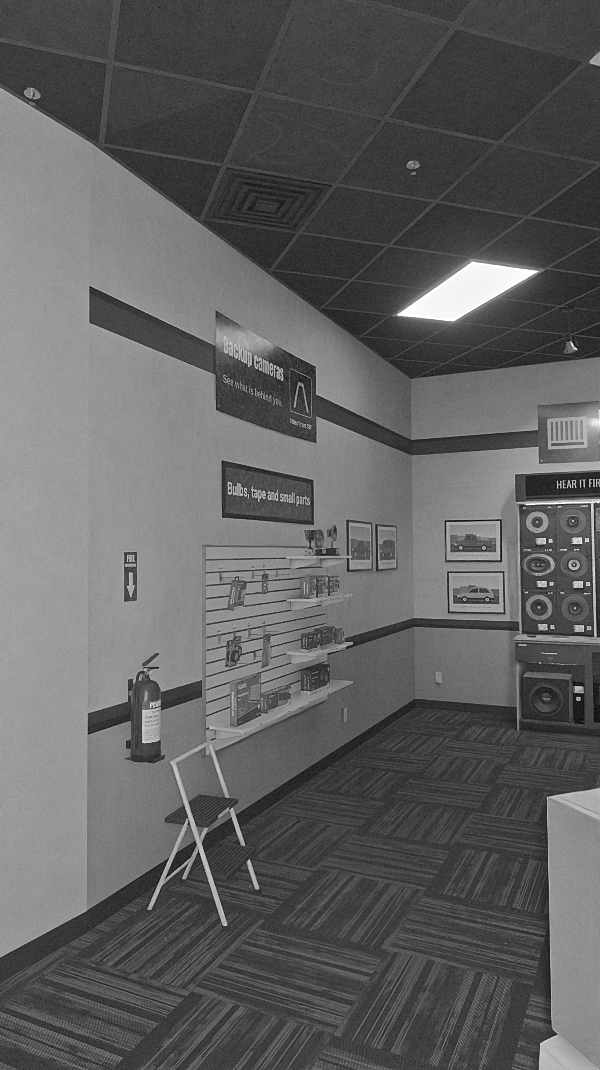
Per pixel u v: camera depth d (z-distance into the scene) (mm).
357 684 6453
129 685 3604
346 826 4553
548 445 7502
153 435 3838
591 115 3270
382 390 7279
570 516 7095
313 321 5770
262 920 3394
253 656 4718
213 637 4287
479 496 7802
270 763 4934
